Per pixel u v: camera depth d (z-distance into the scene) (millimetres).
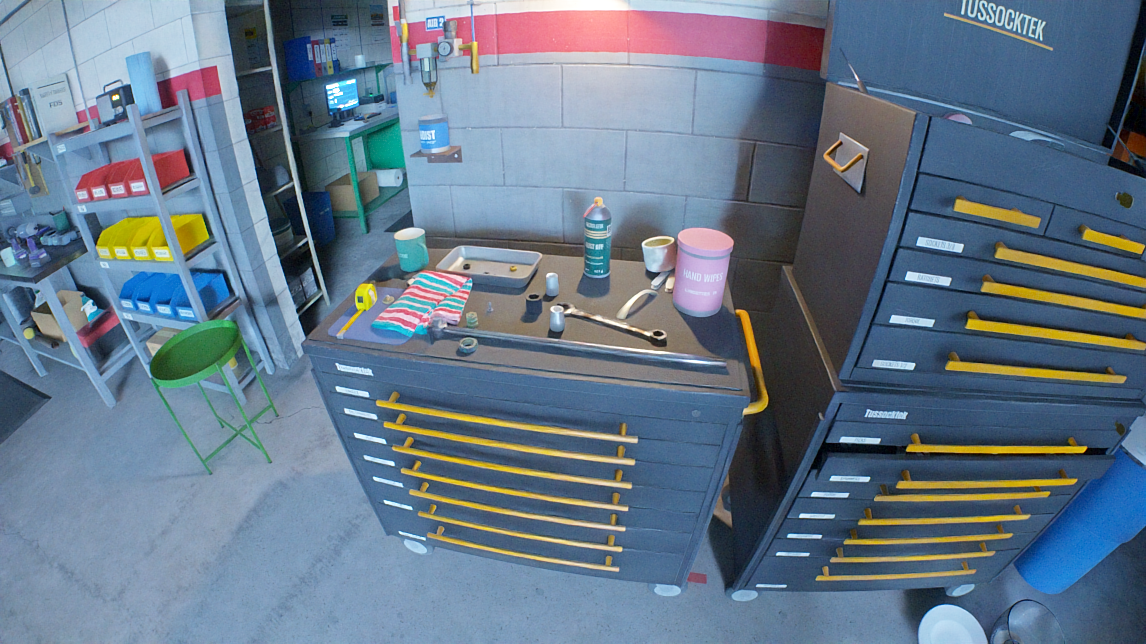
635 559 1176
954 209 543
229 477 1696
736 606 1307
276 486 1686
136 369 2286
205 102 1549
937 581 1077
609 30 1237
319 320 2748
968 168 535
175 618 1136
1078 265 521
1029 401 693
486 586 1398
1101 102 701
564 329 983
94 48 1443
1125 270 523
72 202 1585
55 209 2096
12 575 1056
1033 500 836
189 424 1938
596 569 1241
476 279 1138
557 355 909
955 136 518
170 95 1548
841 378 781
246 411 2046
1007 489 830
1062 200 509
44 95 1429
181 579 1265
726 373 855
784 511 978
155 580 1235
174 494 1578
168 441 1828
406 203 4548
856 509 935
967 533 936
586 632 1265
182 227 1688
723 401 821
